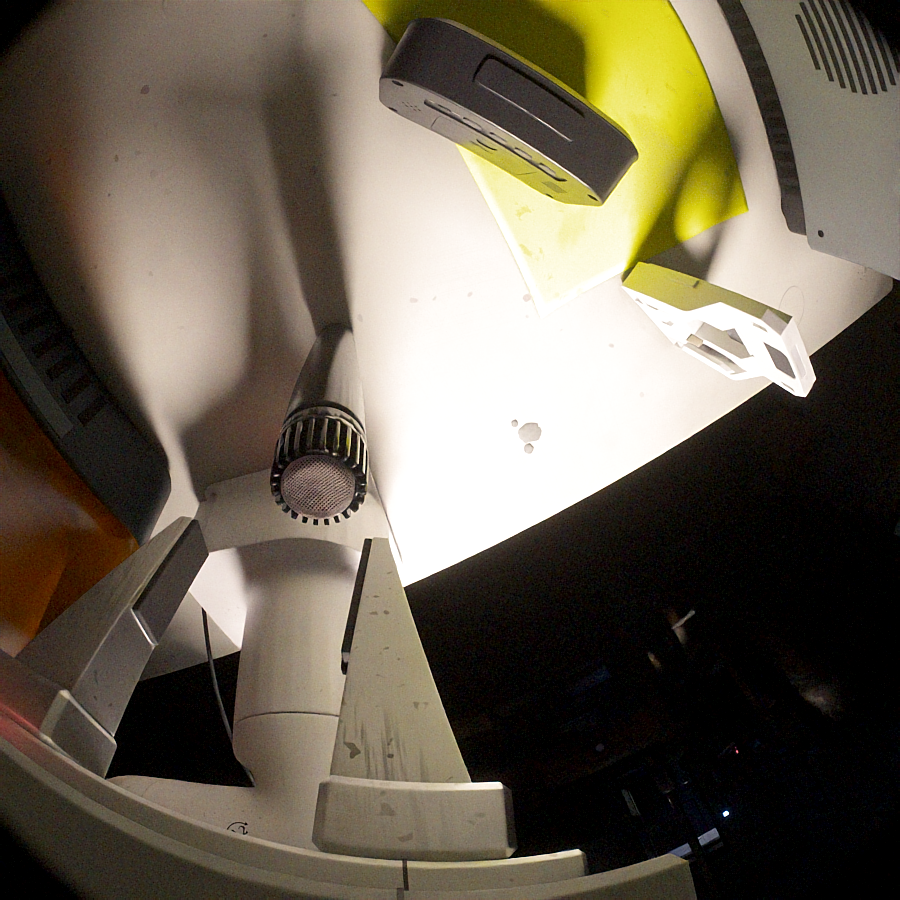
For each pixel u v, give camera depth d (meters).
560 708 2.062
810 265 0.290
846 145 0.139
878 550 0.567
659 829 4.375
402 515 0.331
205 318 0.225
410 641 0.067
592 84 0.192
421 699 0.056
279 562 0.232
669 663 2.523
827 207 0.192
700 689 2.712
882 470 0.961
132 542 0.202
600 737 1.216
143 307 0.210
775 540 0.815
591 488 0.361
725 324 0.203
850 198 0.165
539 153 0.150
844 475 1.200
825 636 0.514
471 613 1.585
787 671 0.523
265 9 0.134
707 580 0.868
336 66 0.167
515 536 1.407
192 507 0.288
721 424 1.375
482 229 0.235
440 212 0.226
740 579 0.796
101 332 0.208
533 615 1.689
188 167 0.177
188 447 0.264
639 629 2.039
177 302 0.215
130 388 0.232
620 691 1.929
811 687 0.456
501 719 1.739
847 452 1.148
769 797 2.421
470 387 0.288
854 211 0.168
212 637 0.368
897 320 0.701
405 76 0.126
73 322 0.198
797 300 0.308
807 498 0.889
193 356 0.235
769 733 1.785
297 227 0.213
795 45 0.116
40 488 0.164
